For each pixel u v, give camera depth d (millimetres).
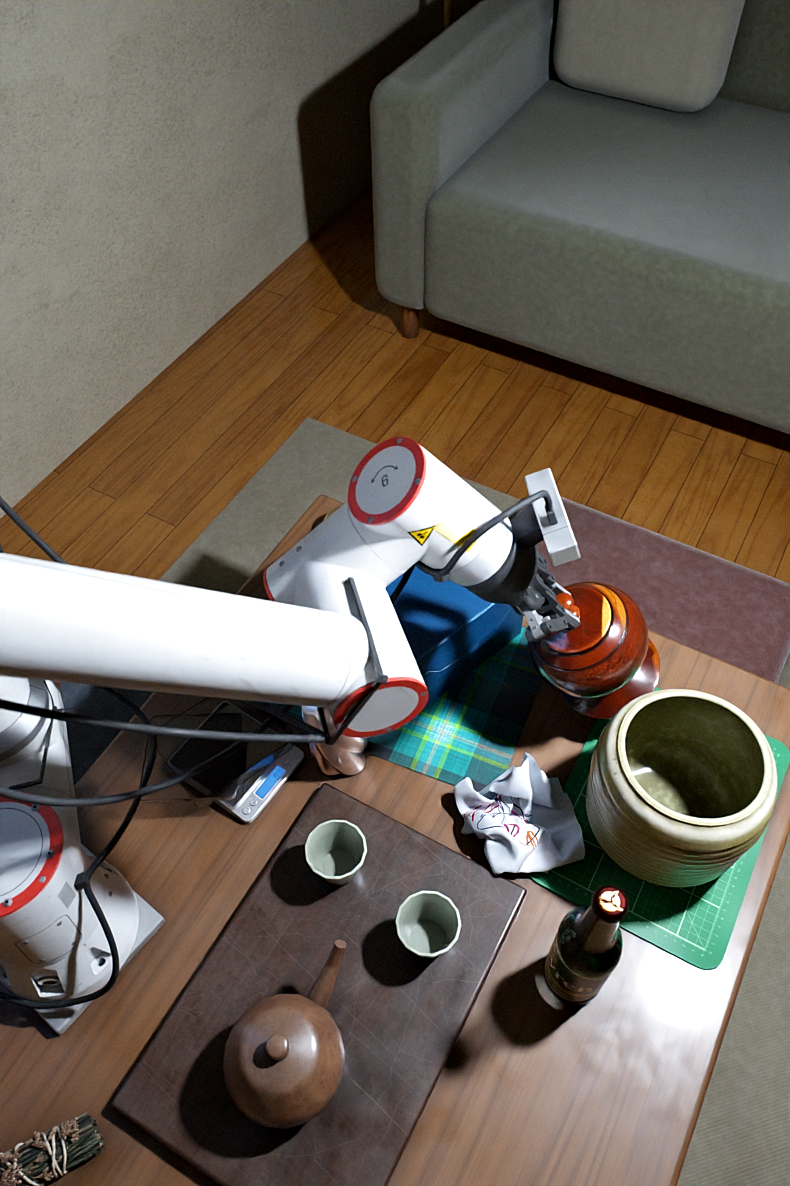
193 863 1016
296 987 921
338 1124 847
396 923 904
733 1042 1226
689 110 1952
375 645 716
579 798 1056
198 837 1034
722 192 1793
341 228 2450
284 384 2065
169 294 2013
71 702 1478
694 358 1756
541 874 1002
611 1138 852
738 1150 1151
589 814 990
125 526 1808
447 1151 847
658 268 1673
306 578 772
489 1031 909
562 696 1142
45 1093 879
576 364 2099
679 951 951
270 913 966
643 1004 923
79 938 867
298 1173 824
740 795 1000
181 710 1135
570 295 1794
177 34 1739
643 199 1780
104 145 1688
